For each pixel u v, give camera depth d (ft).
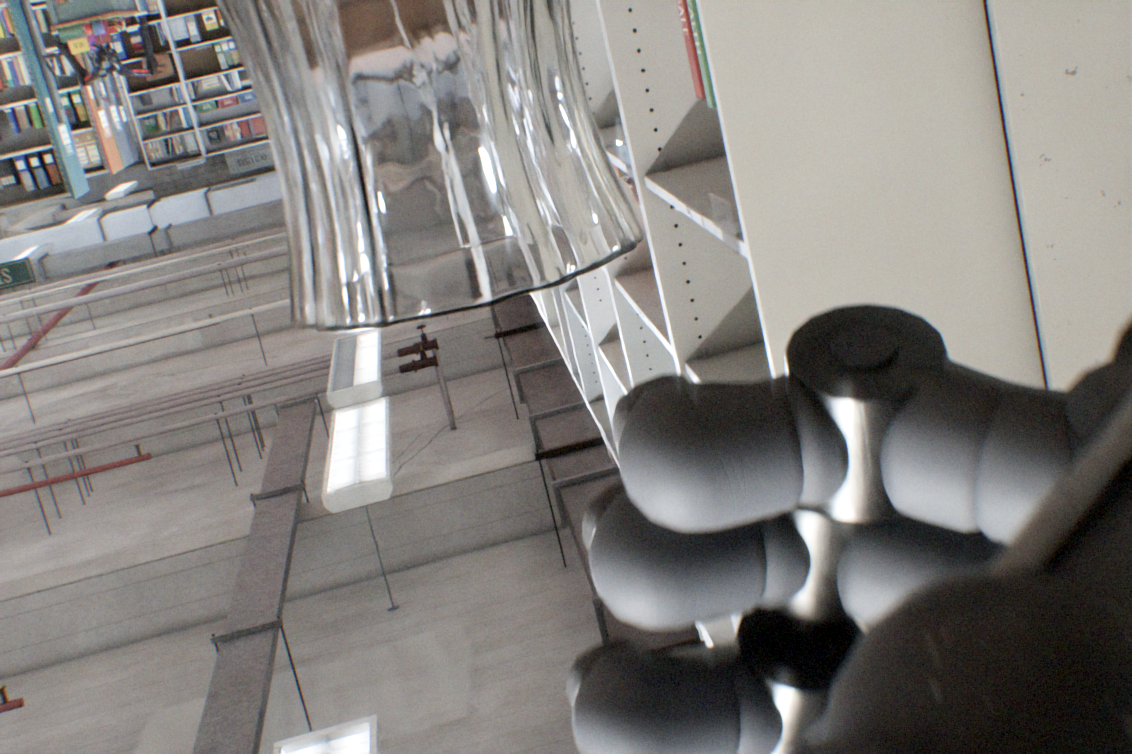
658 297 9.912
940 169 5.589
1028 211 5.586
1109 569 0.279
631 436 0.406
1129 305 5.700
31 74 42.224
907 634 0.270
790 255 5.595
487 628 20.001
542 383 24.794
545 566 21.574
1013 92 5.490
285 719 18.840
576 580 20.833
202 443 32.715
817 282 5.627
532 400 23.963
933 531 0.430
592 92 10.554
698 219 6.684
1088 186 5.590
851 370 0.402
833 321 0.418
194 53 61.720
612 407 13.757
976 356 5.751
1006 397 0.388
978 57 5.519
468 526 22.751
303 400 28.152
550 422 22.591
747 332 8.298
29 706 21.186
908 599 0.282
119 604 22.428
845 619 0.457
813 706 0.454
